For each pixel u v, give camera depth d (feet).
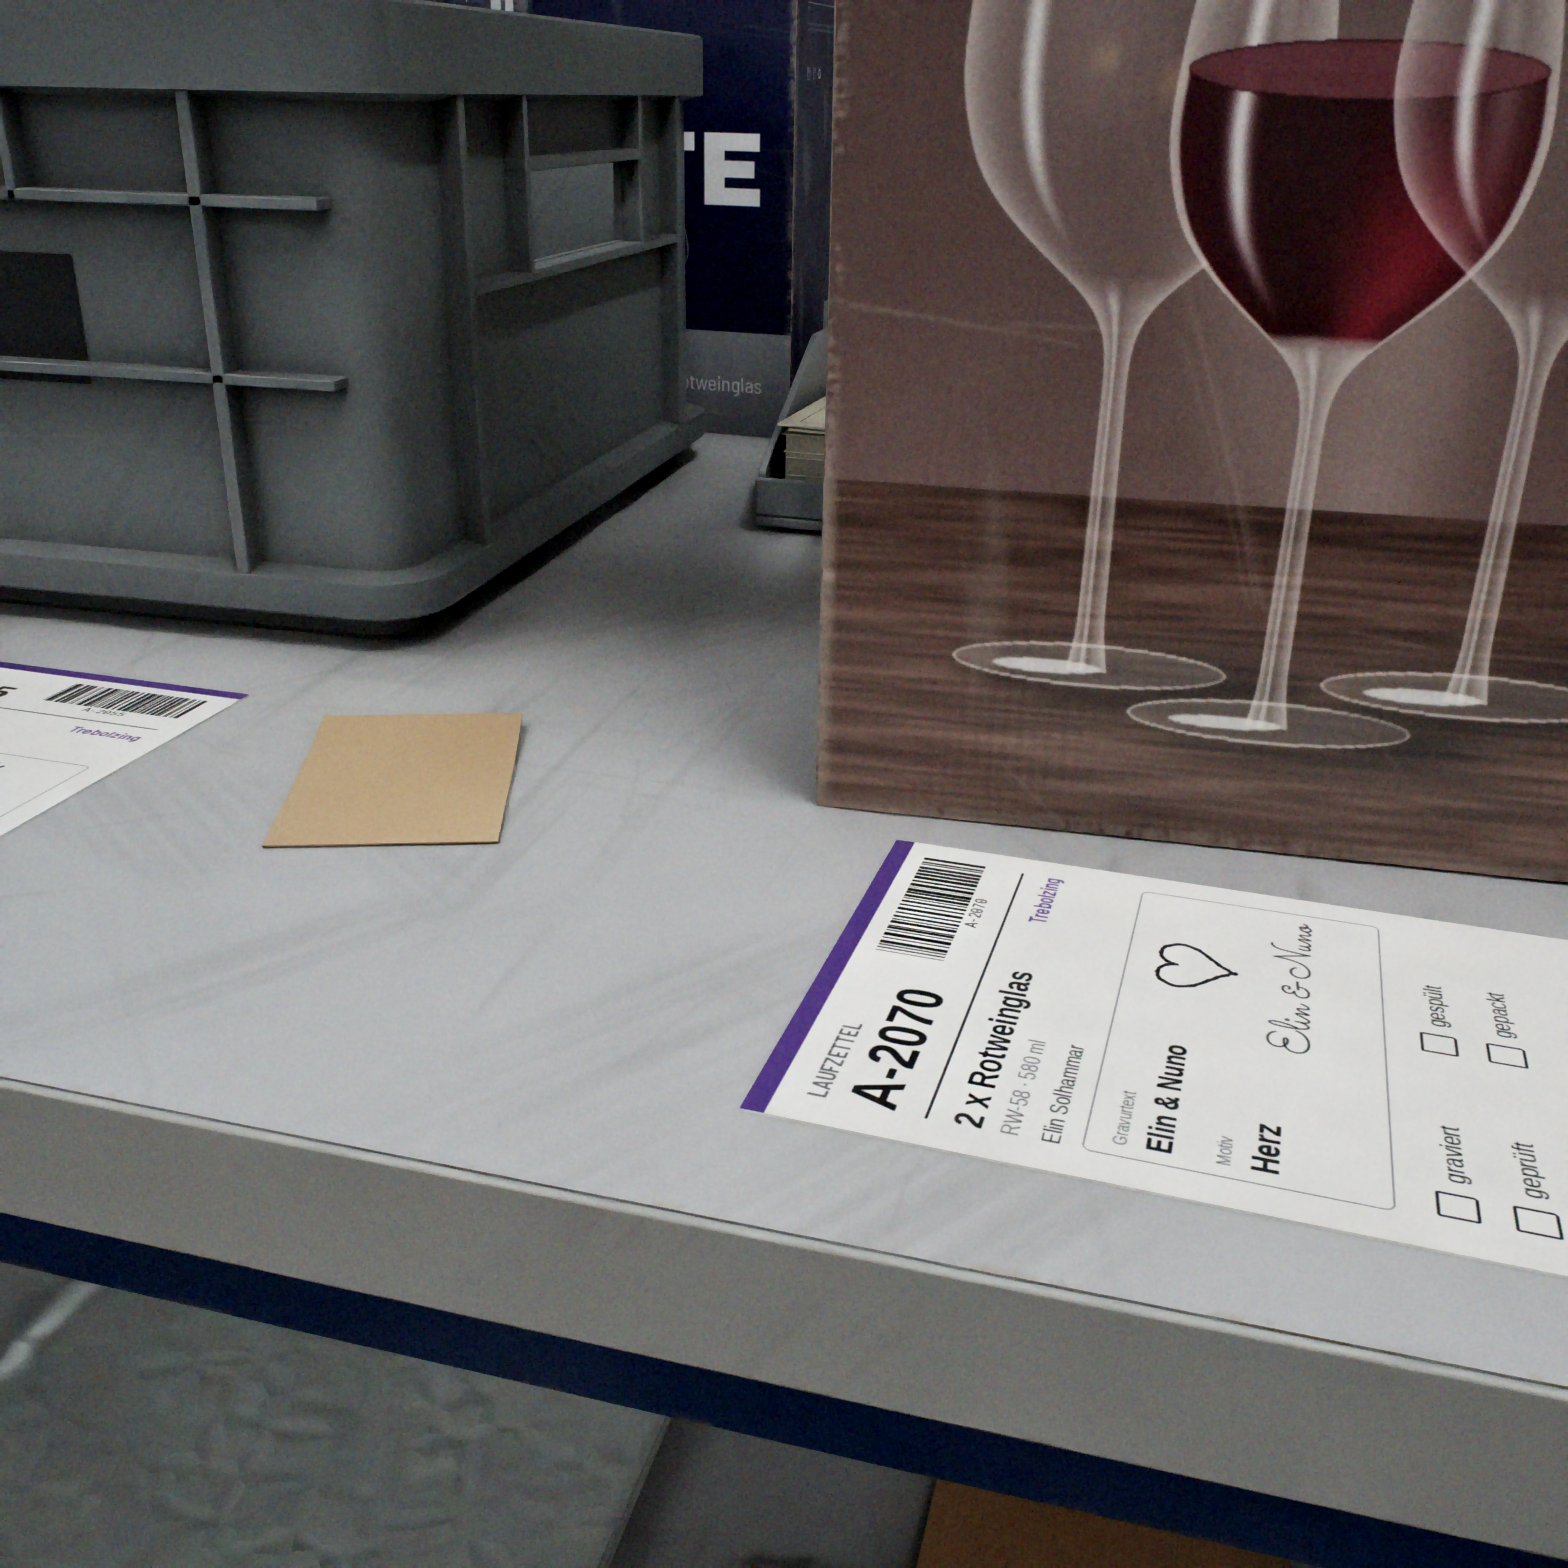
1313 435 1.000
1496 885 1.081
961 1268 0.721
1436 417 0.980
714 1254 0.749
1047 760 1.127
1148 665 1.083
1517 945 1.002
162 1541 2.850
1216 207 0.959
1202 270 0.975
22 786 1.186
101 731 1.288
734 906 1.034
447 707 1.356
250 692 1.381
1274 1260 0.728
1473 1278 0.719
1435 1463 0.685
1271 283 0.969
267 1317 0.982
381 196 1.347
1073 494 1.047
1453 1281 0.717
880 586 1.102
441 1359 0.954
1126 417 1.020
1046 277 0.996
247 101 1.318
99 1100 0.826
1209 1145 0.805
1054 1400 0.728
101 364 1.431
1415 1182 0.780
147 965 0.953
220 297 1.378
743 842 1.123
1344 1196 0.769
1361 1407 0.684
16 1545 2.837
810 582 1.720
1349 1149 0.804
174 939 0.982
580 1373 0.927
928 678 1.121
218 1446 3.050
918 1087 0.847
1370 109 0.921
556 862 1.089
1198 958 0.979
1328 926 1.020
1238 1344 0.688
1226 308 0.981
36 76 1.325
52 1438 3.061
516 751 1.260
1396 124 0.921
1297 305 0.971
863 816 1.167
